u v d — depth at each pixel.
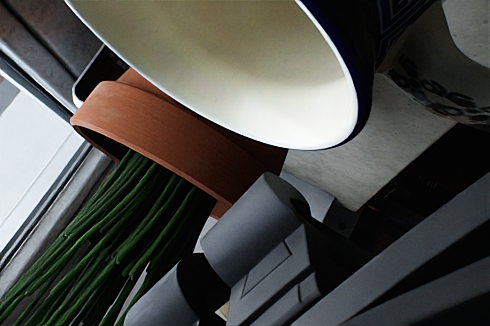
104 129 0.180
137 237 0.193
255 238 0.073
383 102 0.257
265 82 0.133
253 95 0.133
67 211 0.427
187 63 0.135
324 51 0.136
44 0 0.274
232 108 0.135
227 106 0.136
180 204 0.210
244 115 0.134
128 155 0.219
